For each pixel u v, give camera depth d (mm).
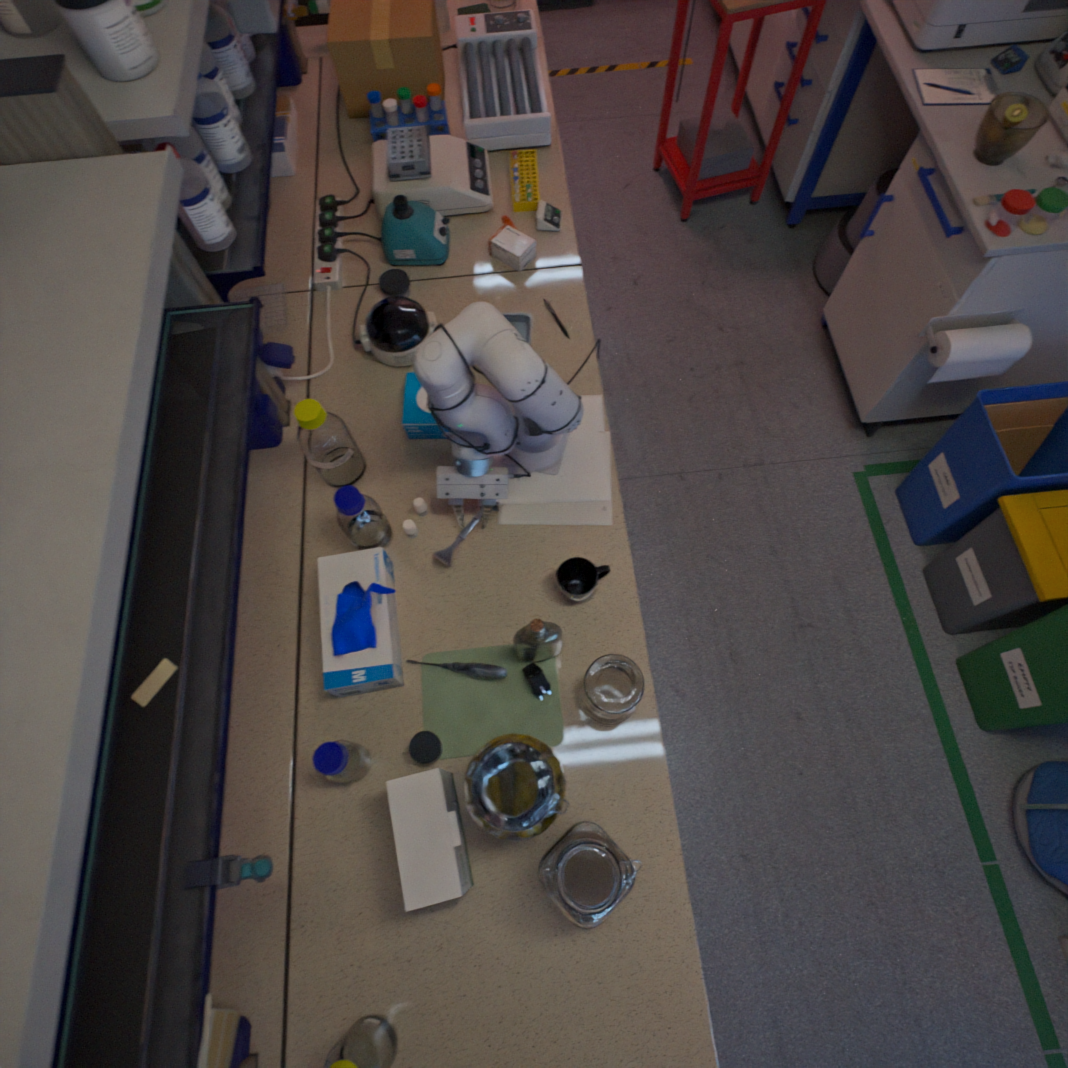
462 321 969
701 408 2508
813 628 2172
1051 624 1681
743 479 2388
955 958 1810
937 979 1792
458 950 1061
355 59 1688
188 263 1065
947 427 2456
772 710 2073
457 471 1240
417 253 1575
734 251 2808
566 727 1192
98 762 812
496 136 1725
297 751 1185
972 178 1702
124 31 856
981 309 1819
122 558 655
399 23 1670
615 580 1298
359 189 1728
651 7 3475
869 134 2507
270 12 1105
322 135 1812
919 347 1964
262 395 1322
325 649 1167
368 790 1157
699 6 3470
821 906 1864
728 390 2537
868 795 1973
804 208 2762
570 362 1501
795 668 2122
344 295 1590
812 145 2525
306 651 1254
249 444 997
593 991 1037
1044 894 1865
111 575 635
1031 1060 1721
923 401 2246
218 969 1057
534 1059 1005
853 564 2255
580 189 2968
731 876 1897
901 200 1975
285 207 1708
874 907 1860
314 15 2285
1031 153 1733
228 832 1135
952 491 2020
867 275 2199
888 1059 1727
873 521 2314
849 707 2072
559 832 1125
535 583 1298
